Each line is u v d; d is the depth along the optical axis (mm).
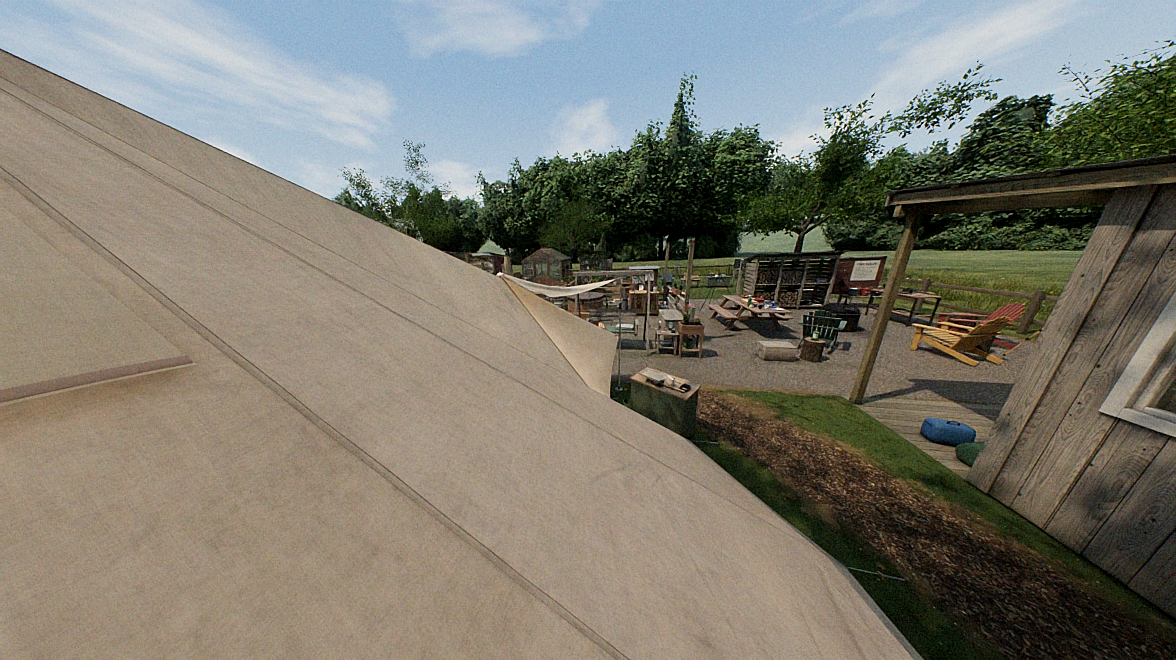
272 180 1079
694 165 36752
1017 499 2265
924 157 33389
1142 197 1734
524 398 828
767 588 882
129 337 337
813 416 3643
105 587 239
